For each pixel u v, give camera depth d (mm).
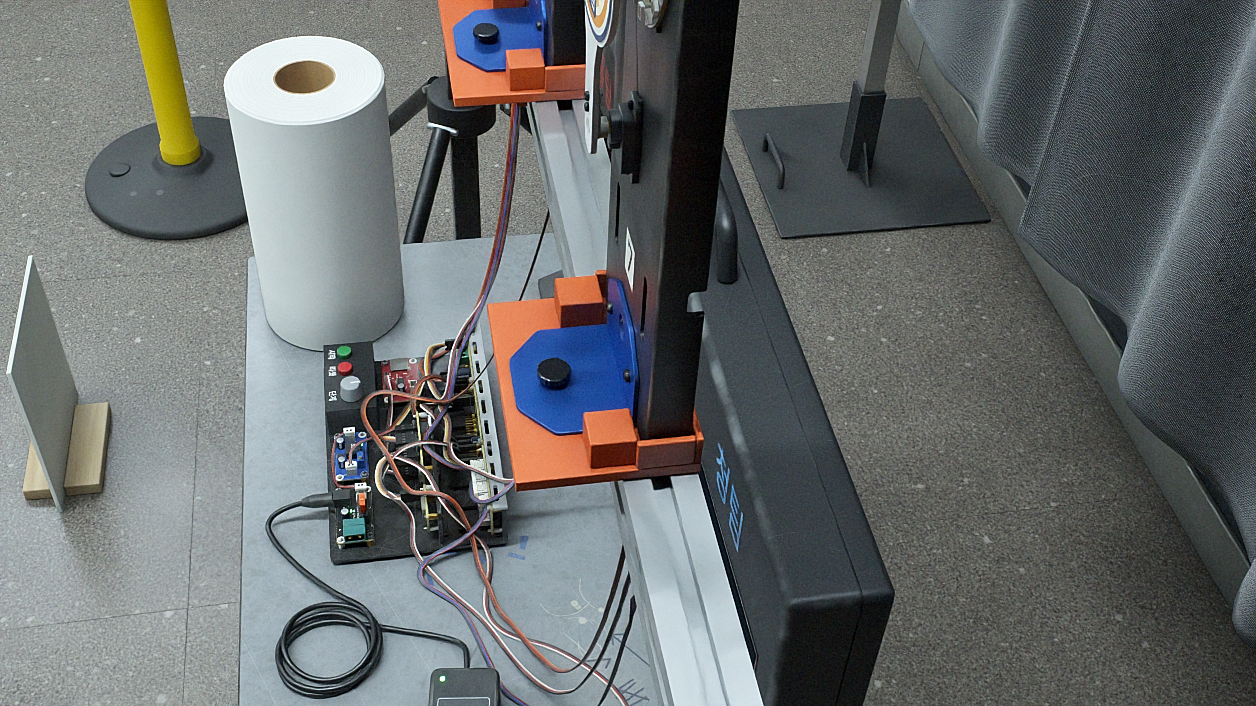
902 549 1730
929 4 1821
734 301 802
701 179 455
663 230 468
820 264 2112
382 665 932
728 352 772
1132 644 1644
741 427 732
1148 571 1722
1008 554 1731
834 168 2276
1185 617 1675
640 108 483
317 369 1126
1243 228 1177
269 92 1009
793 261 2114
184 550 1682
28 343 1625
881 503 1781
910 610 1665
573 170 690
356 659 935
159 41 1996
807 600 656
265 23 2525
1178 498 1775
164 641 1591
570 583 987
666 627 500
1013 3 1562
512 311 607
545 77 721
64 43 2450
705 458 801
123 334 1941
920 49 2475
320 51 1050
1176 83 1300
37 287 1689
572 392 571
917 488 1802
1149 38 1304
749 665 491
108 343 1927
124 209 2102
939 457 1842
